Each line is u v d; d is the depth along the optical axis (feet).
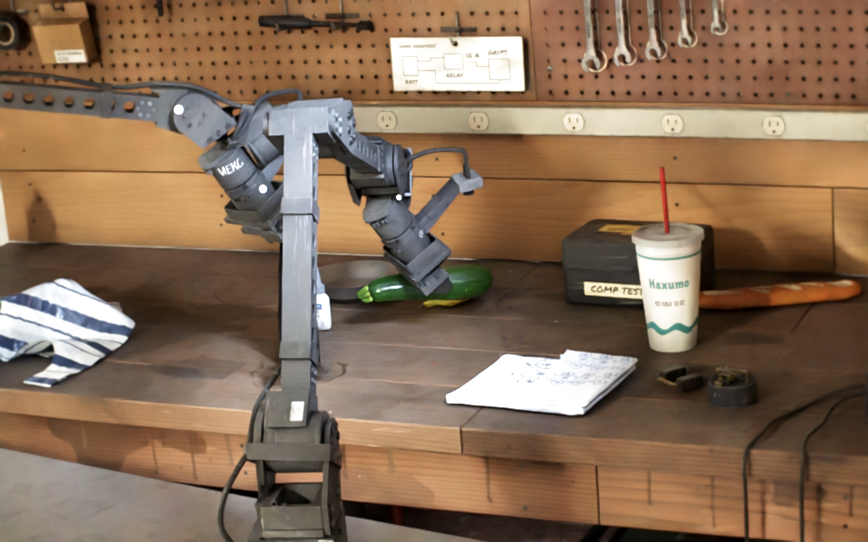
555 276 9.866
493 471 7.975
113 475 8.111
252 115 8.361
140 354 9.199
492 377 8.328
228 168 8.413
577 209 9.965
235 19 10.559
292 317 6.975
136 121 10.936
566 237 9.325
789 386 8.008
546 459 7.770
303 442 6.812
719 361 8.393
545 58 9.782
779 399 7.872
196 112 8.306
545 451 7.761
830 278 9.426
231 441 8.487
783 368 8.236
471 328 9.154
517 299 9.538
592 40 9.563
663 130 9.538
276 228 8.519
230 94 10.620
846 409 7.688
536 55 9.798
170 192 10.983
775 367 8.253
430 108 10.040
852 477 7.235
